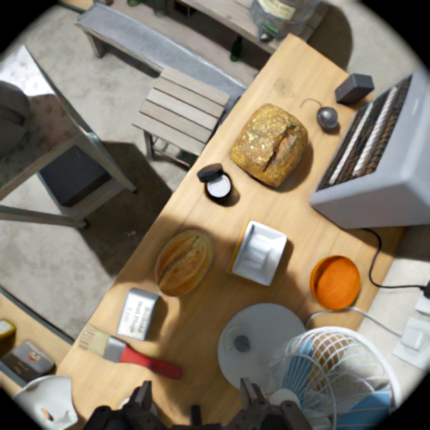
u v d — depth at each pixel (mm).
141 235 1350
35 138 548
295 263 527
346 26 958
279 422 142
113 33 1108
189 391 482
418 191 276
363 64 1085
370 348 226
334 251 539
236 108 536
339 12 912
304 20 774
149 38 1127
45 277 1273
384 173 310
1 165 534
